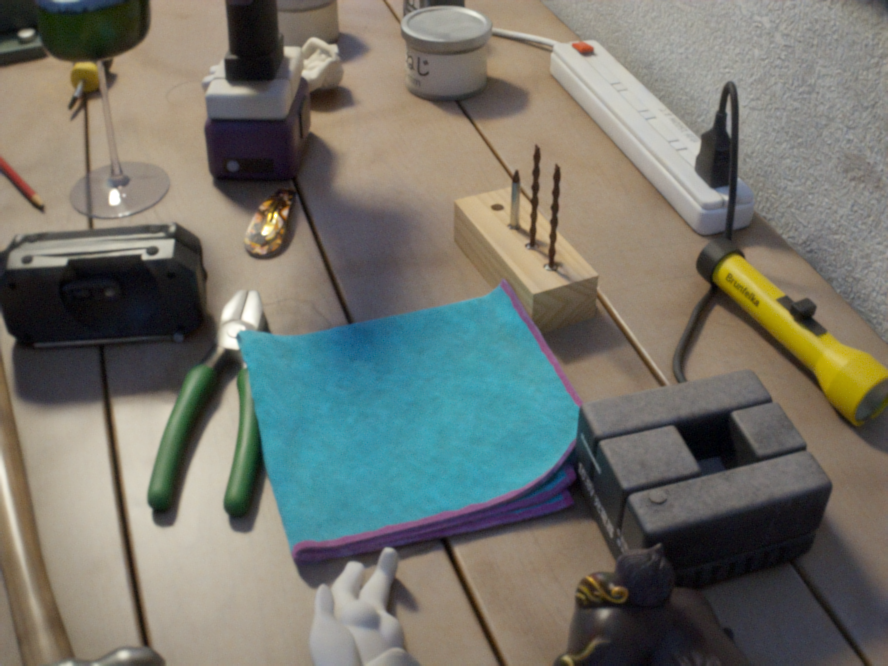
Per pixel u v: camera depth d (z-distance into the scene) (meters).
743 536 0.470
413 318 0.628
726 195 0.738
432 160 0.806
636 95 0.859
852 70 0.656
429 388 0.583
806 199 0.730
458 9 0.913
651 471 0.477
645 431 0.500
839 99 0.675
